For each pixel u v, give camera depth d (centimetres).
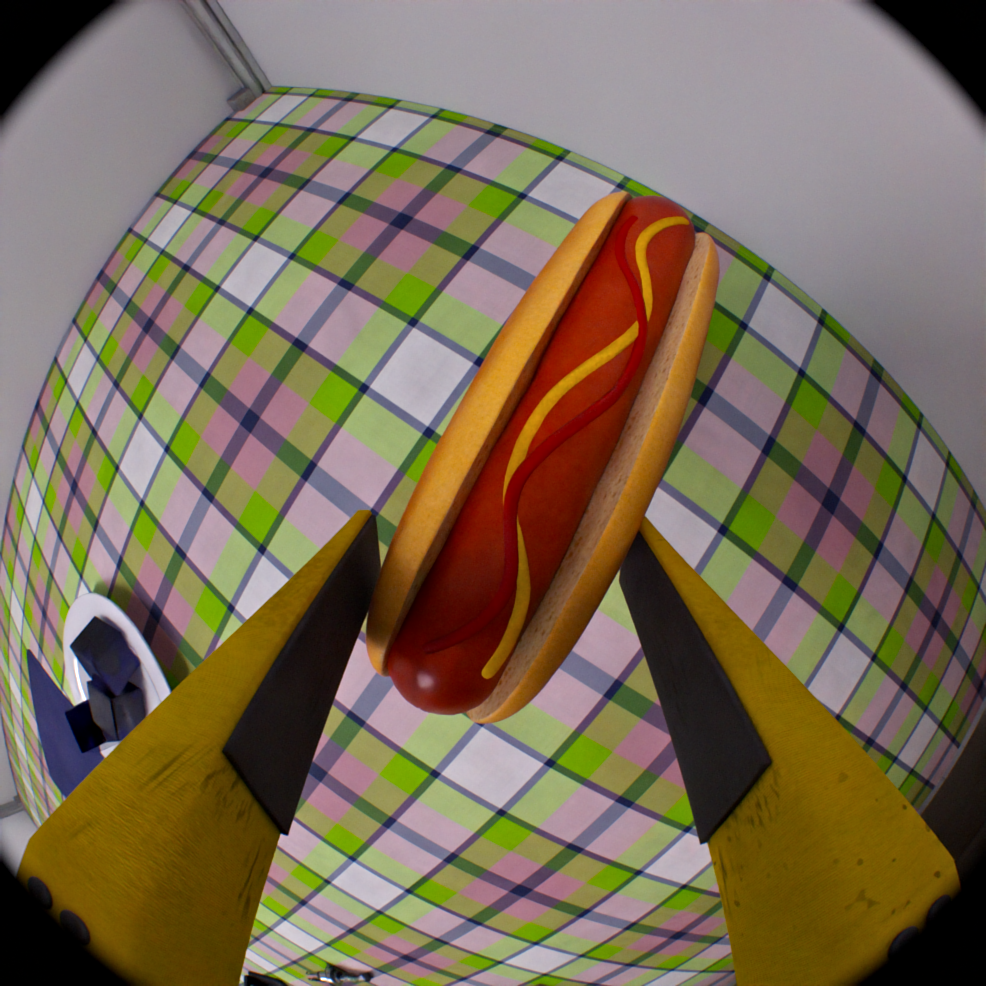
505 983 25.8
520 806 28.3
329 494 31.4
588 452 8.9
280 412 32.4
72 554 34.2
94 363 35.9
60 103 11.5
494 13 18.6
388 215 33.1
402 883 28.3
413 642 8.4
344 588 8.0
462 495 9.0
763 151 19.7
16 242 20.5
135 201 35.7
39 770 34.0
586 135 29.1
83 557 33.9
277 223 34.3
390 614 8.4
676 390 9.2
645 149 27.0
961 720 23.1
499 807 28.4
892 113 8.6
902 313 21.5
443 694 8.1
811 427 28.6
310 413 32.1
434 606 8.5
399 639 8.7
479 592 8.4
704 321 9.6
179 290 35.0
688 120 21.5
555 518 8.8
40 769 34.0
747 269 30.0
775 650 27.5
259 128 36.7
